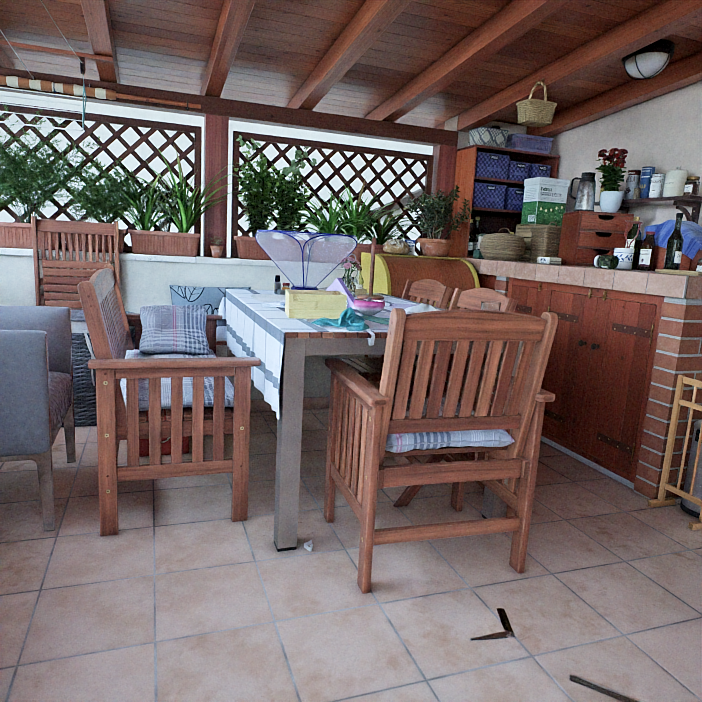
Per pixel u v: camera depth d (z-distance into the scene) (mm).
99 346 1904
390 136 4122
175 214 3617
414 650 1526
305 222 3875
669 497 2589
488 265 3753
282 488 1928
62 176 3386
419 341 1998
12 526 2034
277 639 1537
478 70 3457
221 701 1321
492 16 2779
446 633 1602
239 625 1584
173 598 1685
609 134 3881
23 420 1906
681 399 2424
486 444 1855
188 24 2964
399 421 1720
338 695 1359
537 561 2008
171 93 3591
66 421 2580
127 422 1962
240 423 2090
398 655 1504
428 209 3921
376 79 3651
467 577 1883
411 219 4364
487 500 2281
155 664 1422
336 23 2905
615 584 1894
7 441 1901
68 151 3325
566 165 4283
